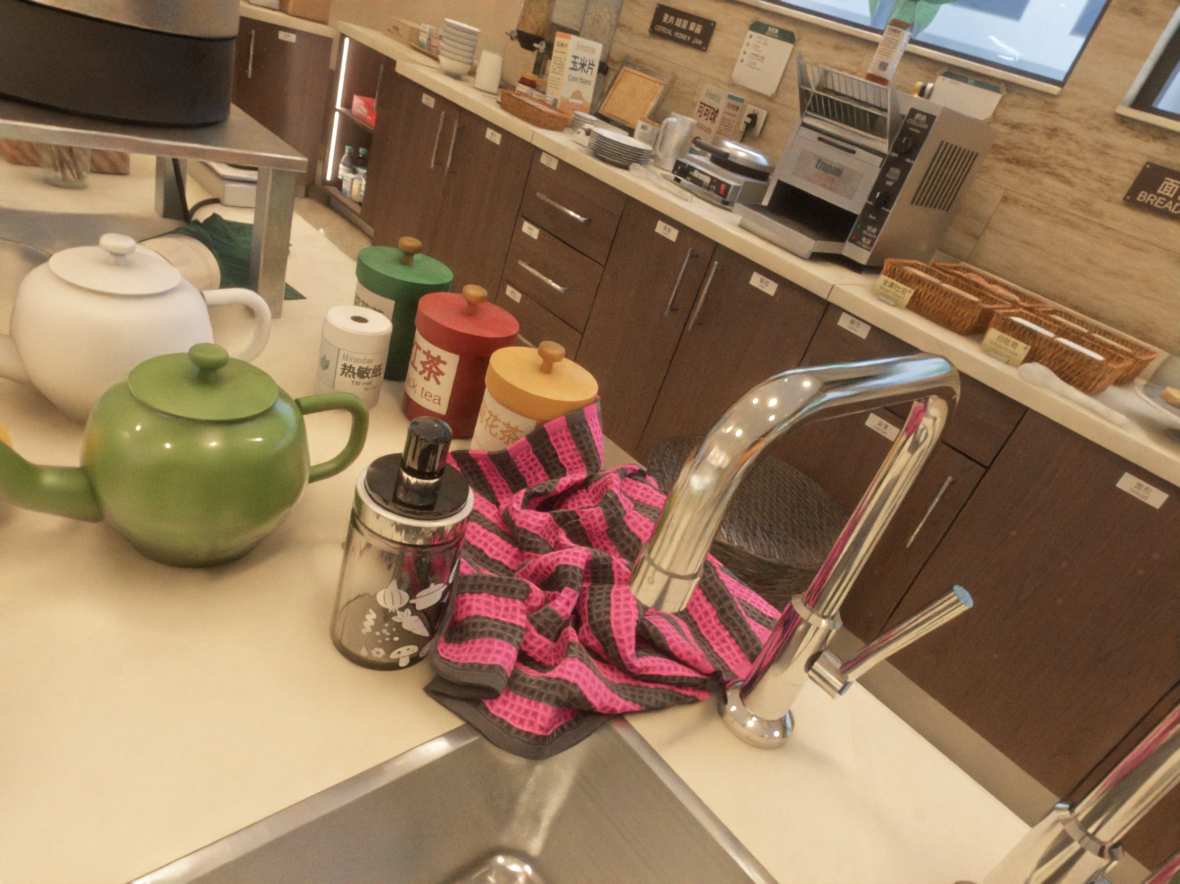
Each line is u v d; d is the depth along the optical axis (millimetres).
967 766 1879
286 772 393
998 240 2234
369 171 3723
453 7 3765
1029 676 1690
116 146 630
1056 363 1651
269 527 484
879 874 450
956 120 1916
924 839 483
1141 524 1502
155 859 341
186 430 436
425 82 2844
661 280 2238
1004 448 1655
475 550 580
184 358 482
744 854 433
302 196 4135
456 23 2982
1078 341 1788
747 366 2077
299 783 390
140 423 432
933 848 479
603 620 503
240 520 459
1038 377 1583
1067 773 1665
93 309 524
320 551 538
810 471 1992
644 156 2381
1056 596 1628
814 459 1978
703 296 2092
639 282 2297
